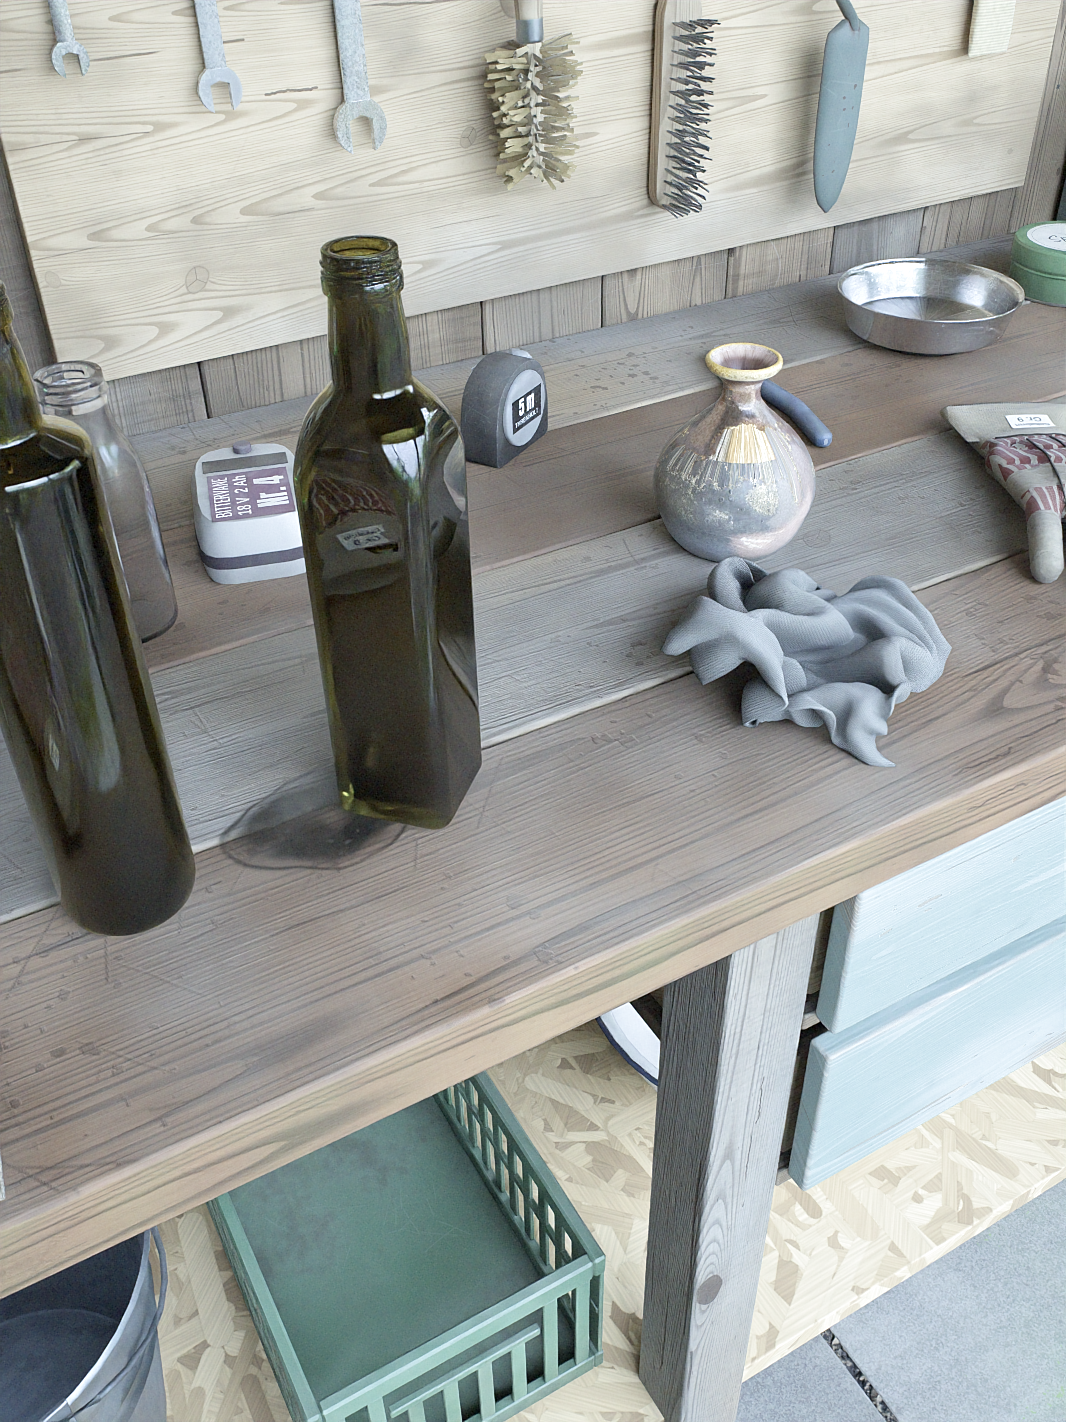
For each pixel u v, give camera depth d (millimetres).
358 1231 1163
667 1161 853
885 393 1002
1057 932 828
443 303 1018
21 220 837
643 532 836
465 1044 533
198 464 835
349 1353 1076
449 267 1004
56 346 888
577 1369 1047
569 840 607
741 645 646
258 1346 1087
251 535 777
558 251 1045
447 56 917
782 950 700
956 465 904
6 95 795
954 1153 1223
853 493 874
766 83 1059
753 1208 859
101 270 877
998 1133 1240
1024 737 663
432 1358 915
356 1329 1092
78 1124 487
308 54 870
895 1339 1269
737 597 712
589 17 954
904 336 1029
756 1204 858
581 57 967
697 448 768
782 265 1194
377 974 544
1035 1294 1302
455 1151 1226
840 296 1171
